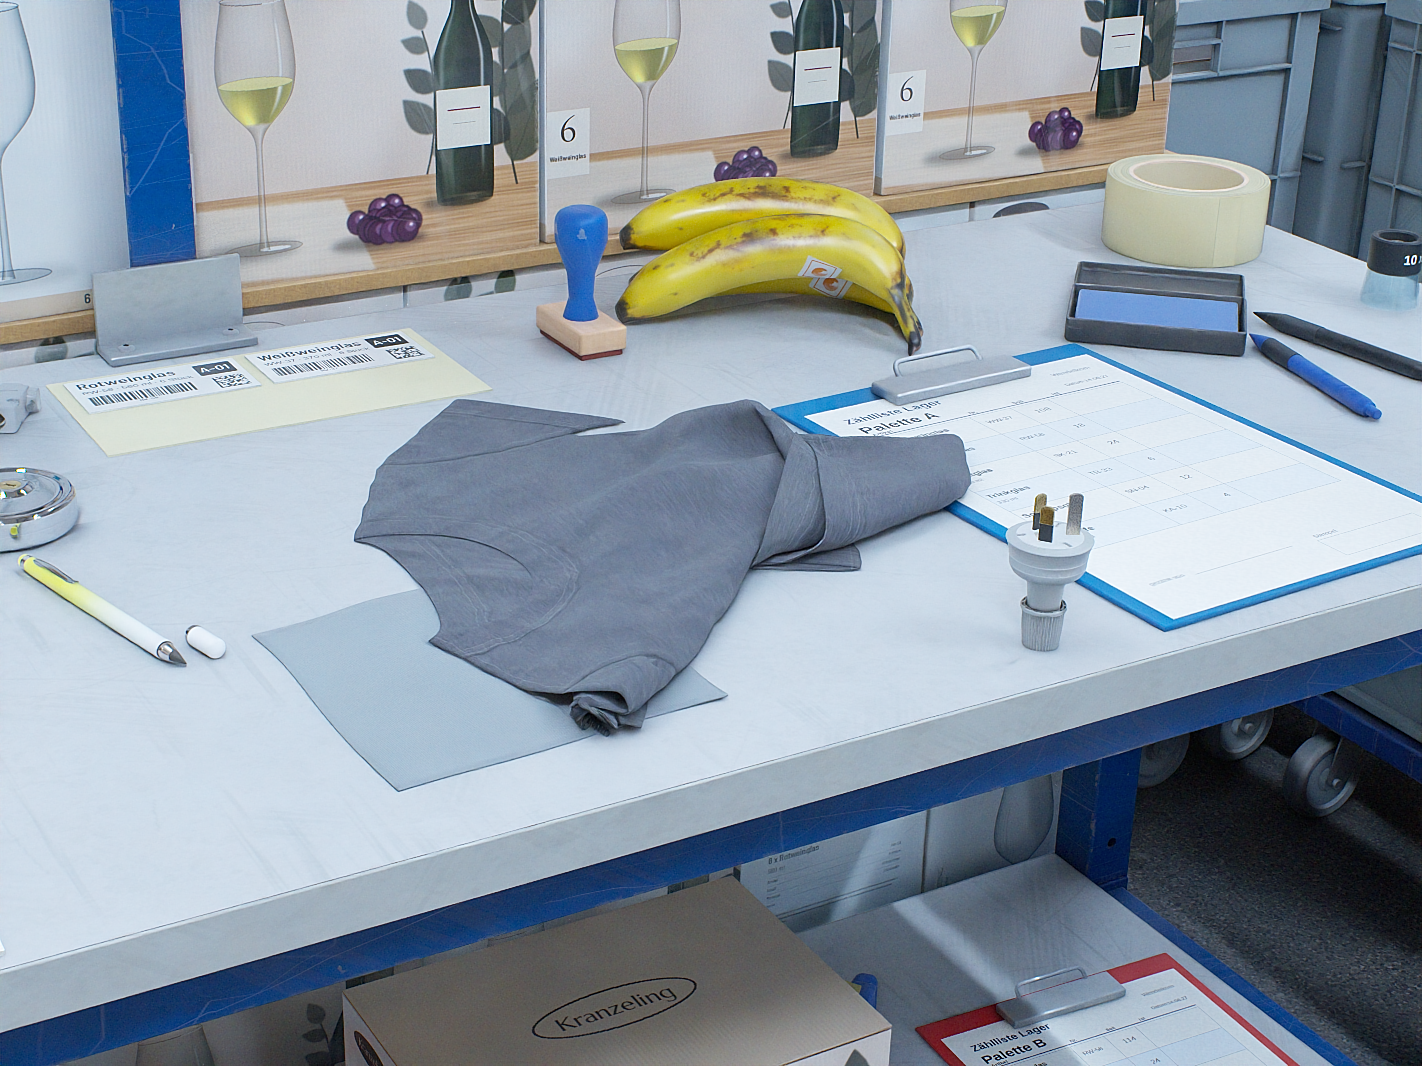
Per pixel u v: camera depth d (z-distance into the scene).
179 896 0.868
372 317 1.466
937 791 1.064
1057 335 1.469
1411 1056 2.205
